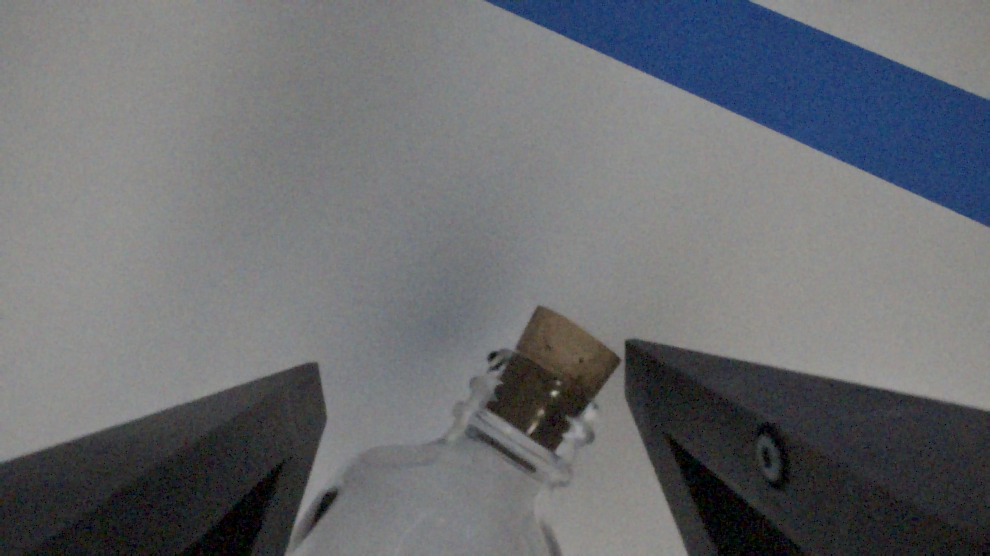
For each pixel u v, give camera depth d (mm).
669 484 104
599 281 231
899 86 221
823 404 75
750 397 80
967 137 216
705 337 224
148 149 263
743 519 92
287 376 109
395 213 245
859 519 58
